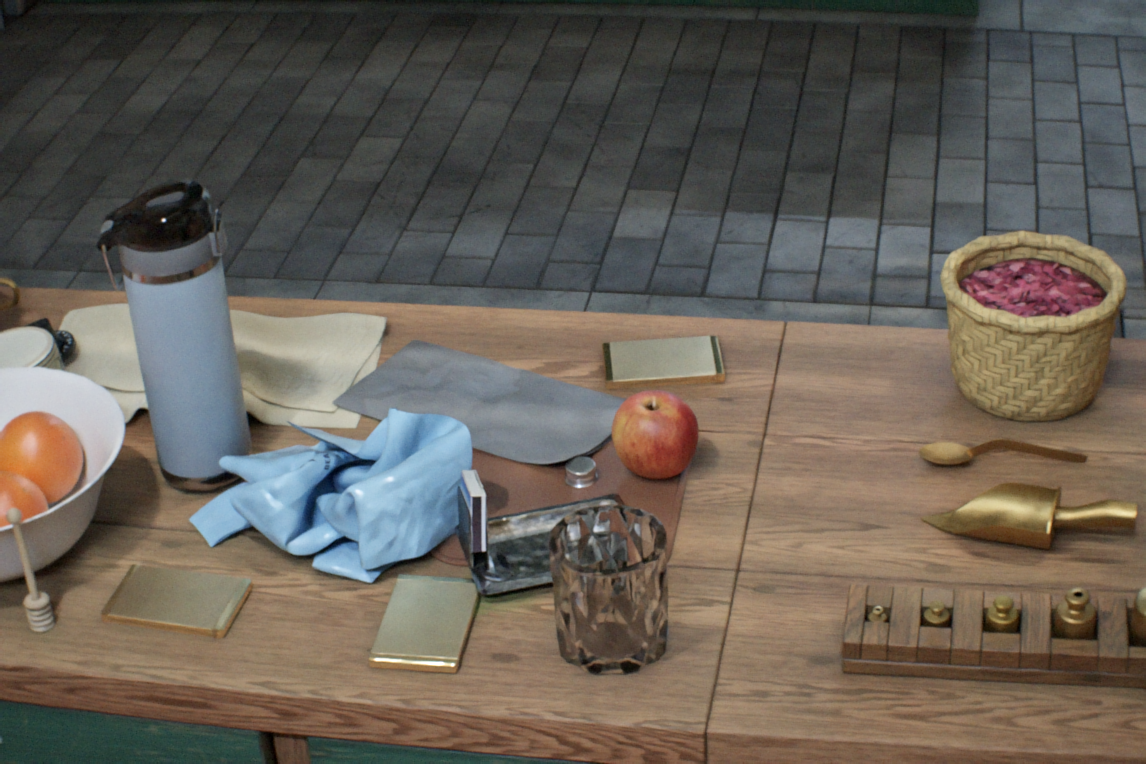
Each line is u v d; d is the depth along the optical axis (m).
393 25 4.868
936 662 1.450
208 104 4.542
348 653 1.520
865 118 4.299
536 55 4.662
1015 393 1.707
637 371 1.815
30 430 1.632
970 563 1.571
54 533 1.572
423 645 1.510
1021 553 1.577
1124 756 1.377
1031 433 1.715
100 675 1.511
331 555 1.605
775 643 1.505
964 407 1.755
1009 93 4.378
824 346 1.851
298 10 4.988
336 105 4.490
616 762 1.459
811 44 4.657
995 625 1.453
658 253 3.858
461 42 4.768
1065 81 4.423
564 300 3.724
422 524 1.592
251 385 1.820
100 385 1.848
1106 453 1.684
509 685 1.481
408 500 1.580
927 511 1.631
